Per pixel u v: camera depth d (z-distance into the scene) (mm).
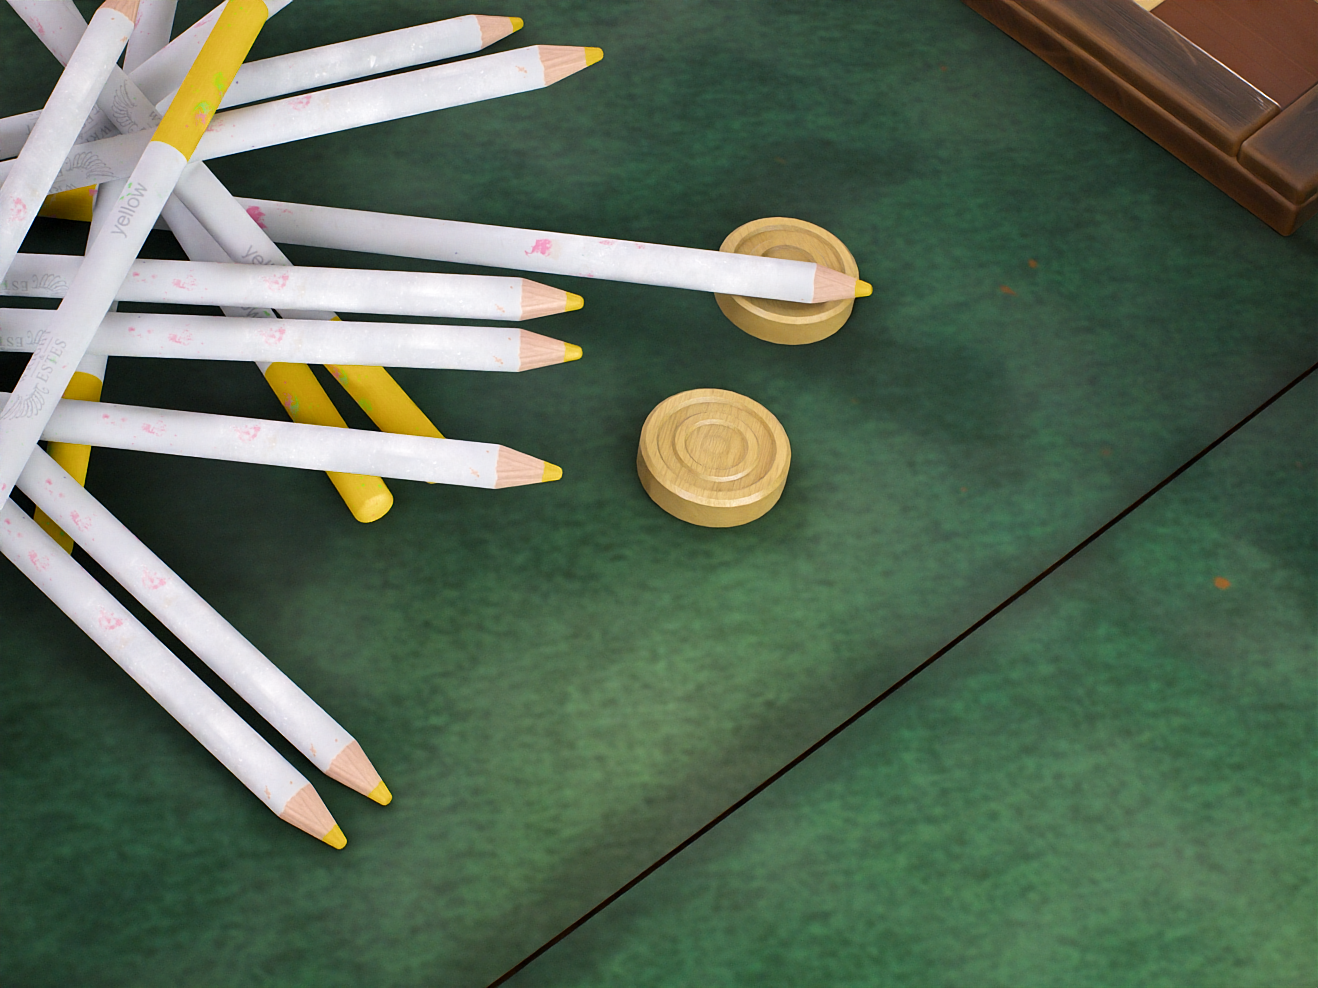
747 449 576
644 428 577
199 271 560
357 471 547
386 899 513
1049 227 635
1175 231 640
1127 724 556
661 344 601
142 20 598
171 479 565
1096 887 532
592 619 556
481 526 567
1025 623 568
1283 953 528
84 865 510
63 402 548
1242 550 586
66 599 527
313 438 546
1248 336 623
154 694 523
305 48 642
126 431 546
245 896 510
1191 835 542
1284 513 593
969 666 560
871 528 578
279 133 563
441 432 580
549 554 564
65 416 546
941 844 534
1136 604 574
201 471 567
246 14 564
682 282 597
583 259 595
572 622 555
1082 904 530
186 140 554
